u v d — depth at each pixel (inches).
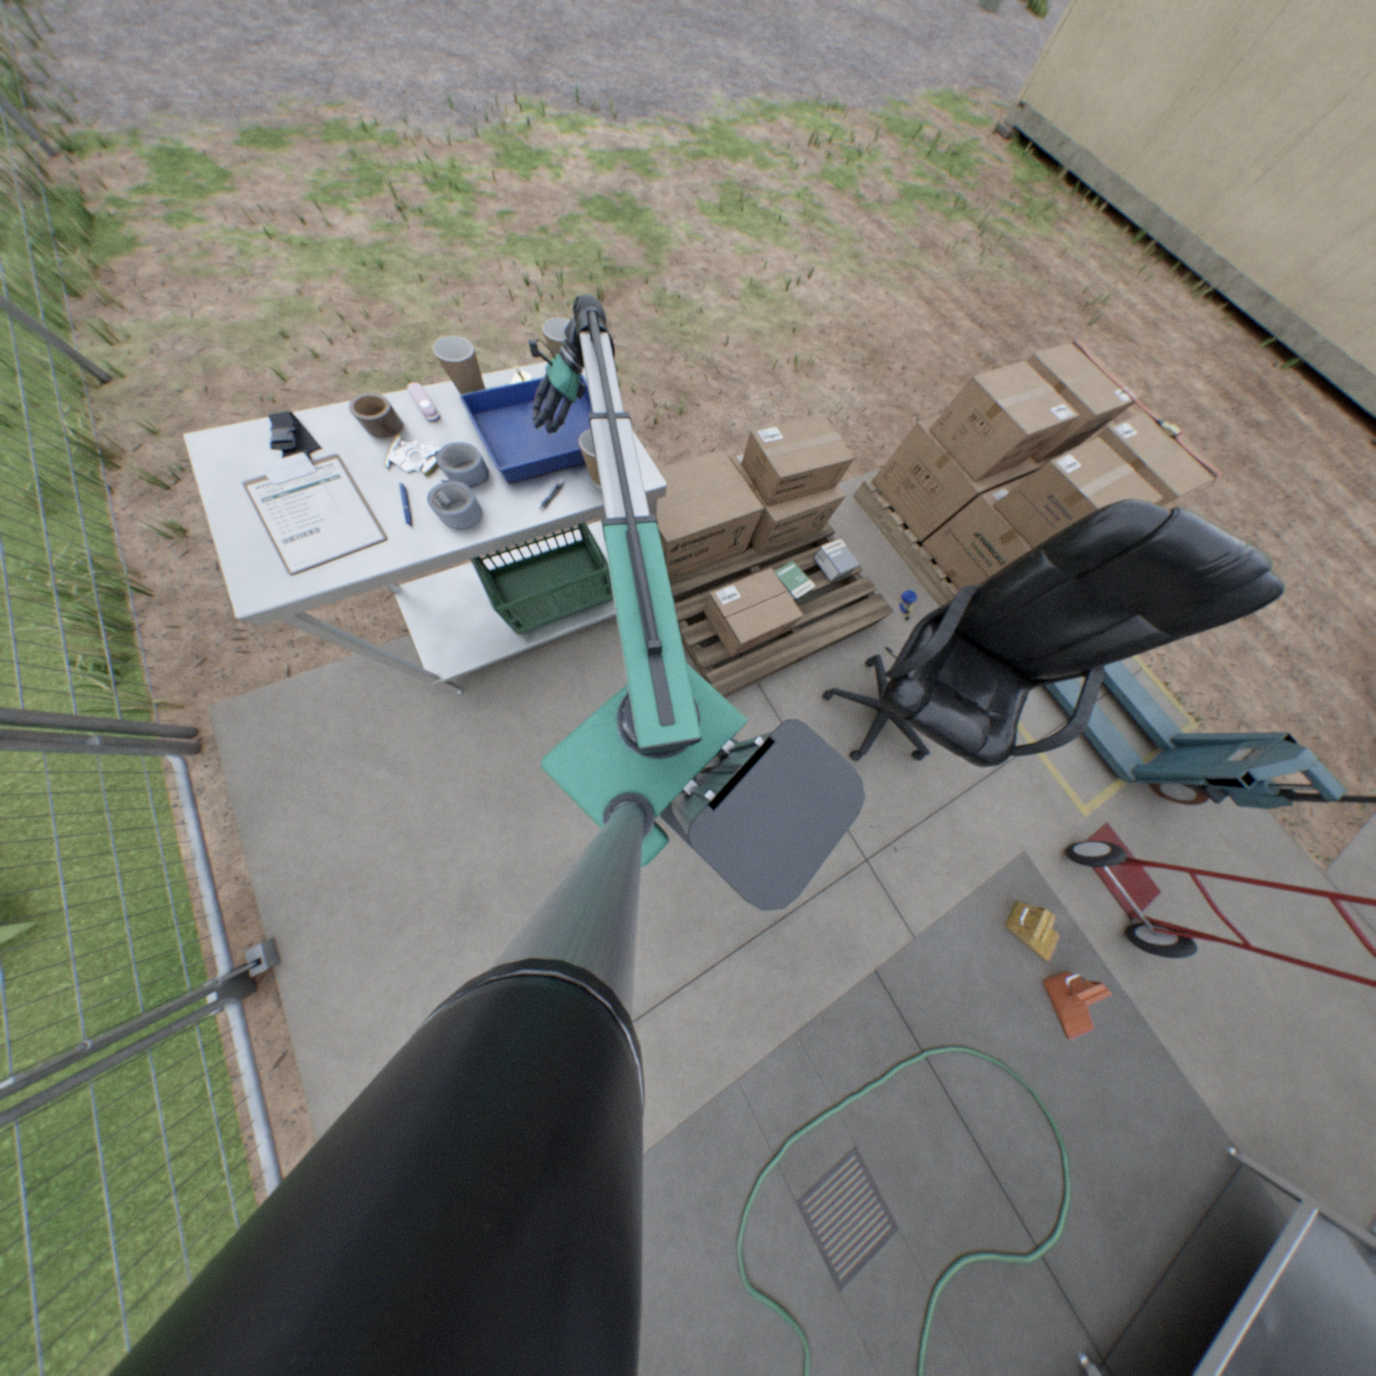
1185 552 32.55
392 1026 47.40
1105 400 60.47
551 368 29.91
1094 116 140.45
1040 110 150.19
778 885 15.67
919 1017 55.01
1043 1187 50.73
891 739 68.10
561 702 62.54
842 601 68.86
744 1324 43.27
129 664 52.51
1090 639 42.39
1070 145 147.54
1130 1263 49.44
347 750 56.28
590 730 23.17
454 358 34.72
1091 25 133.04
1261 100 114.82
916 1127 50.96
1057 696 72.92
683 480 57.74
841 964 55.97
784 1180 47.56
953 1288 46.49
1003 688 50.31
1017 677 50.73
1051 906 62.41
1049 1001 57.92
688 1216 45.43
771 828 16.34
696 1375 41.61
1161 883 66.27
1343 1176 55.87
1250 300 130.03
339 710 57.82
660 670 18.35
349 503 31.65
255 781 53.57
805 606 67.50
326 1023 46.69
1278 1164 55.26
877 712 66.71
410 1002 48.33
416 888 52.13
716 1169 47.06
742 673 61.93
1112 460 55.94
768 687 68.14
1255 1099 57.54
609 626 67.81
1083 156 146.10
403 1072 2.12
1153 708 73.62
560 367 29.68
